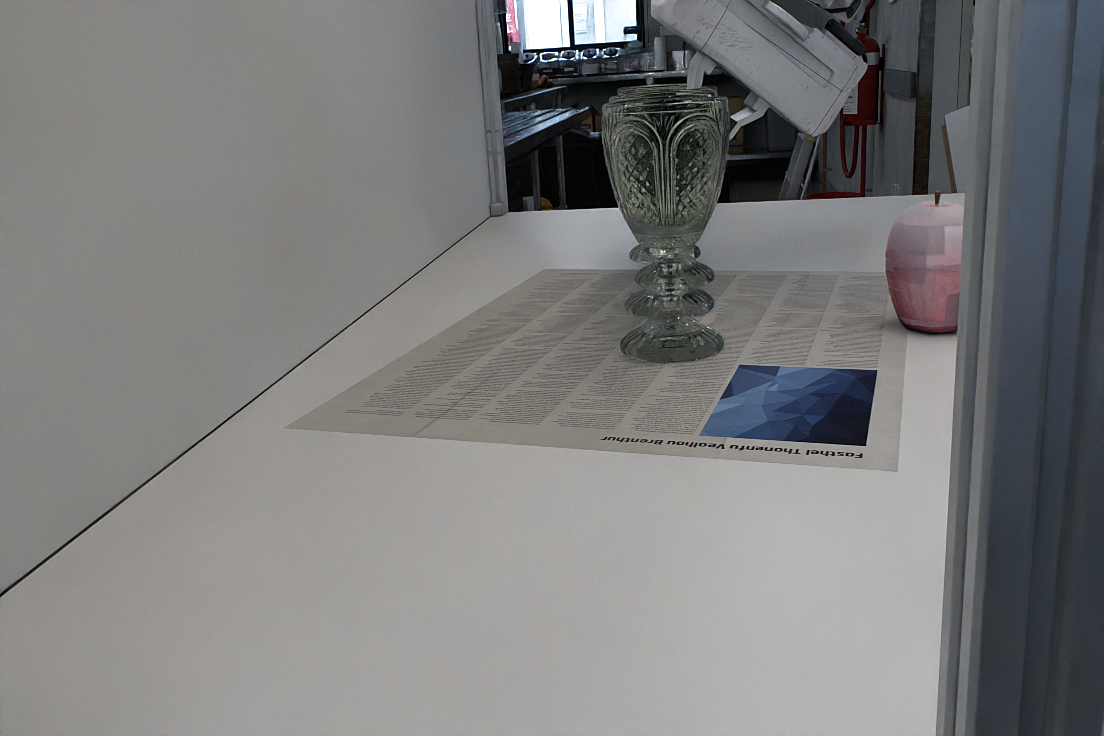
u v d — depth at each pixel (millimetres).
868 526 451
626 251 1117
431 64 1145
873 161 5144
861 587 401
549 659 366
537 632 384
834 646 363
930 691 335
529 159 6727
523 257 1121
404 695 351
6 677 378
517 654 371
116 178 532
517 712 338
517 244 1204
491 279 1018
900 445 538
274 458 577
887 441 543
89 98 510
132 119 548
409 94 1059
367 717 340
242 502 520
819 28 7717
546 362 725
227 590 431
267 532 484
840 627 374
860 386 632
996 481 141
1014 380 136
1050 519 146
